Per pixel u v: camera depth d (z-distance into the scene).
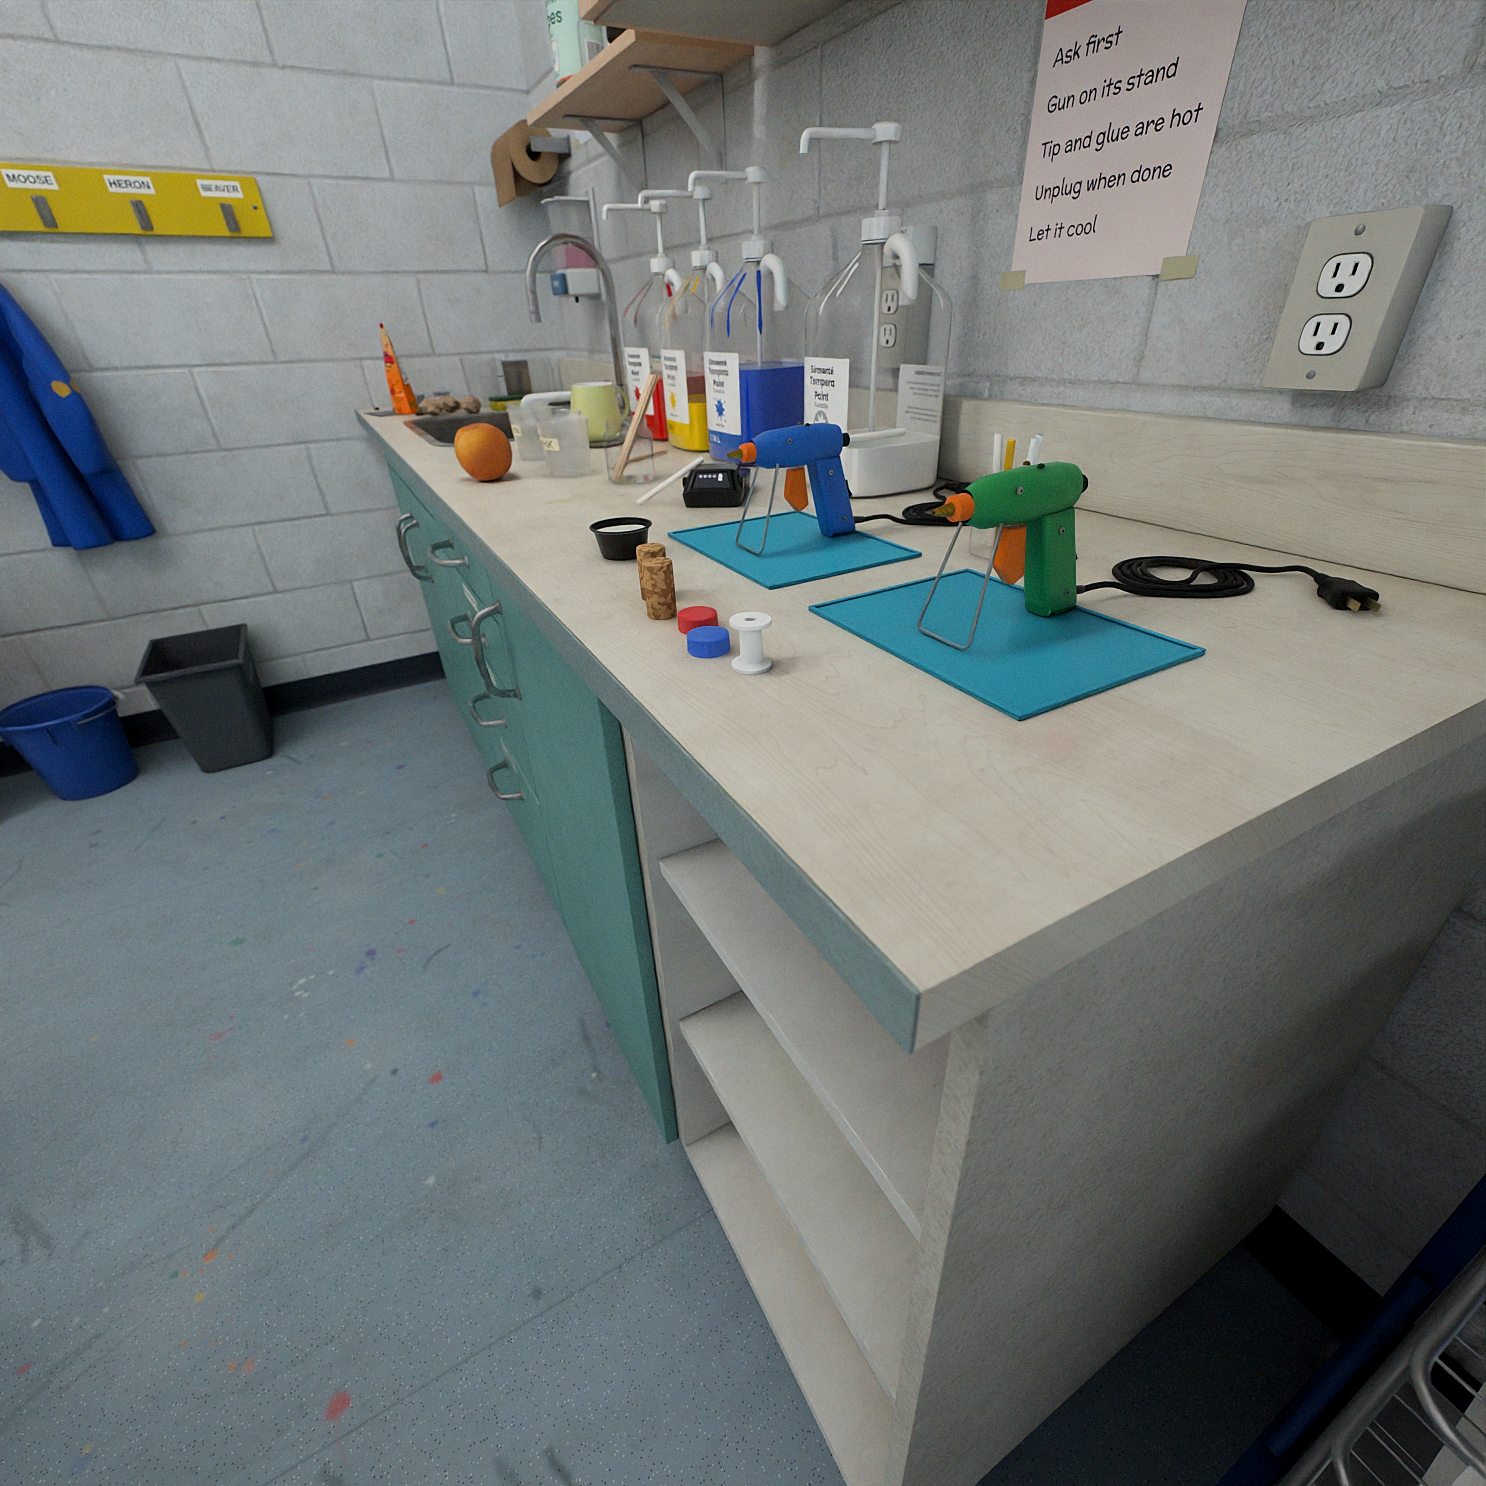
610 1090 1.174
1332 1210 0.843
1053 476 0.485
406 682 2.504
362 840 1.768
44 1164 1.112
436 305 2.098
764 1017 0.577
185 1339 0.914
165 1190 1.069
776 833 0.337
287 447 2.074
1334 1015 0.596
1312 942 0.473
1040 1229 0.454
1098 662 0.478
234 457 2.026
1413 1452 0.693
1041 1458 0.792
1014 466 0.892
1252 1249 0.949
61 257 1.725
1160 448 0.733
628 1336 0.894
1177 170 0.688
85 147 1.674
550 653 0.763
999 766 0.379
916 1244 0.642
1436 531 0.570
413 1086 1.194
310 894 1.607
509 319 2.199
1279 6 0.598
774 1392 0.844
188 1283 0.966
